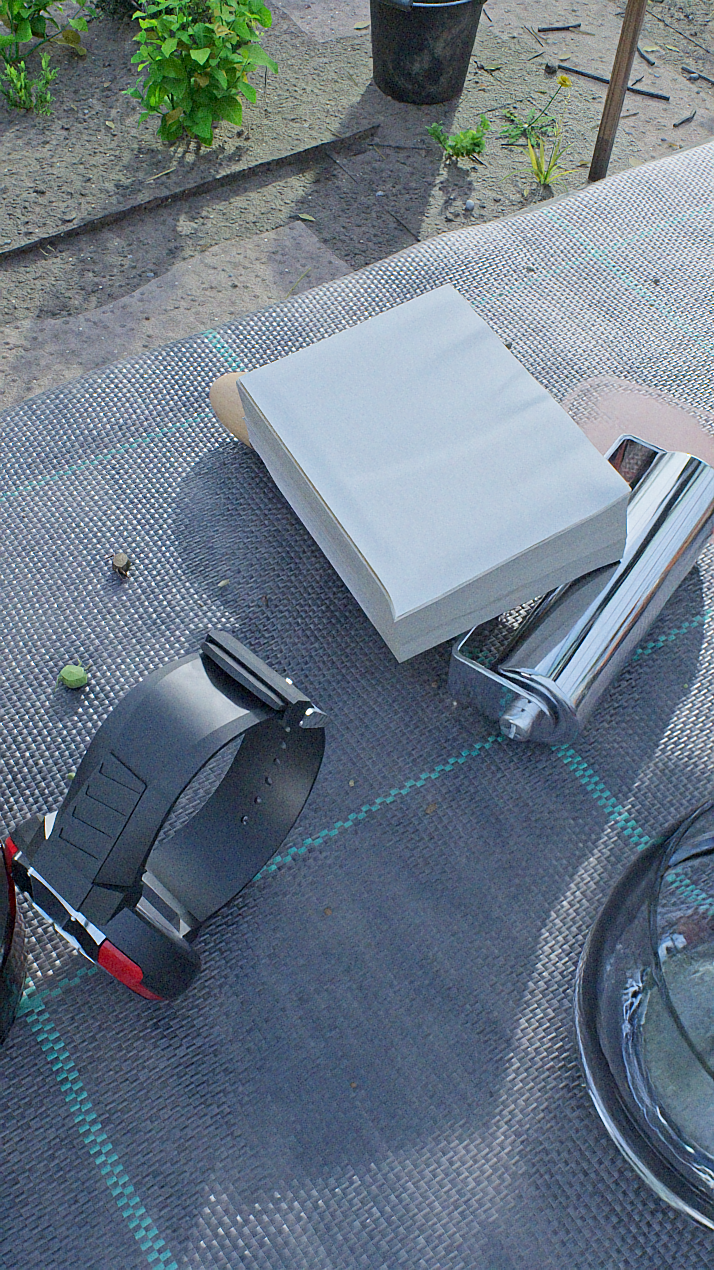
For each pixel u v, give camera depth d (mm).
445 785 320
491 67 2003
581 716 309
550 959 293
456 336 334
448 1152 265
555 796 319
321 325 424
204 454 387
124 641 342
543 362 420
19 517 368
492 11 2120
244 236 1711
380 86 1936
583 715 310
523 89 1969
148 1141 264
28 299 1606
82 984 284
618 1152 267
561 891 303
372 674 339
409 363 330
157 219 1720
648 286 447
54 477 378
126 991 283
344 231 1726
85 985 284
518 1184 262
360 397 324
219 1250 252
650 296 444
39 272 1639
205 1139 265
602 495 305
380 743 326
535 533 300
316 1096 271
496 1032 281
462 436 316
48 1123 265
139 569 358
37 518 368
